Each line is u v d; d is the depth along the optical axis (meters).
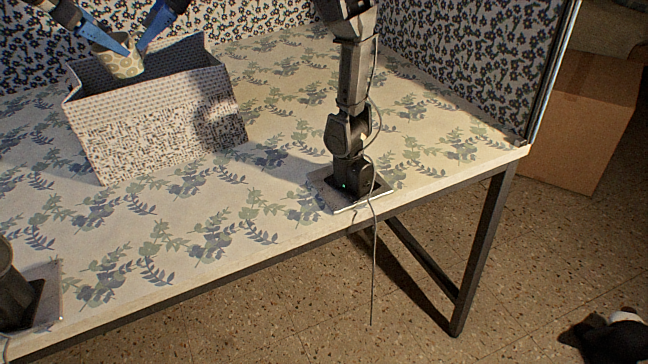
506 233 2.001
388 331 1.656
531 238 1.972
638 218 2.036
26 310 0.703
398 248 1.960
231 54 1.442
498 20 0.974
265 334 1.667
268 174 0.964
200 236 0.833
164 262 0.788
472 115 1.110
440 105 1.151
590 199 2.144
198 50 1.100
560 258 1.880
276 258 0.852
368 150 1.016
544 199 2.157
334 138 0.804
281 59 1.397
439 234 2.013
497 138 1.032
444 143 1.025
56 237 0.845
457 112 1.123
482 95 1.105
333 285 1.825
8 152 1.071
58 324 0.699
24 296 0.700
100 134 0.886
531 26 0.899
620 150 2.426
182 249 0.810
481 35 1.037
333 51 1.427
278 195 0.911
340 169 0.863
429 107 1.146
